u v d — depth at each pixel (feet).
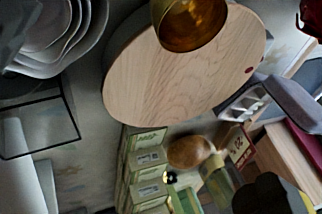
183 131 1.786
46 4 0.660
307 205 0.252
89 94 1.158
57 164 1.556
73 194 2.008
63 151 1.462
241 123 1.834
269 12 1.134
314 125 1.179
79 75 1.047
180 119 1.299
